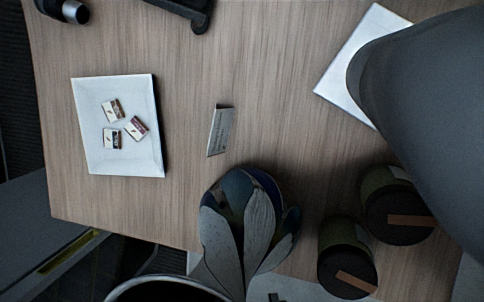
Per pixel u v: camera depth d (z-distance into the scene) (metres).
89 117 0.499
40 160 1.657
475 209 0.072
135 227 0.547
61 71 0.502
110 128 0.500
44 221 0.955
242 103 0.431
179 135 0.473
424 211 0.313
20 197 1.035
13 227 0.908
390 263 0.434
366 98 0.202
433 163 0.079
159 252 1.596
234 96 0.432
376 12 0.344
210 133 0.444
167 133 0.478
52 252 0.851
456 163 0.072
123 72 0.471
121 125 0.493
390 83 0.103
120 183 0.530
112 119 0.487
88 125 0.501
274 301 0.199
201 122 0.457
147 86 0.452
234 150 0.454
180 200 0.505
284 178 0.444
